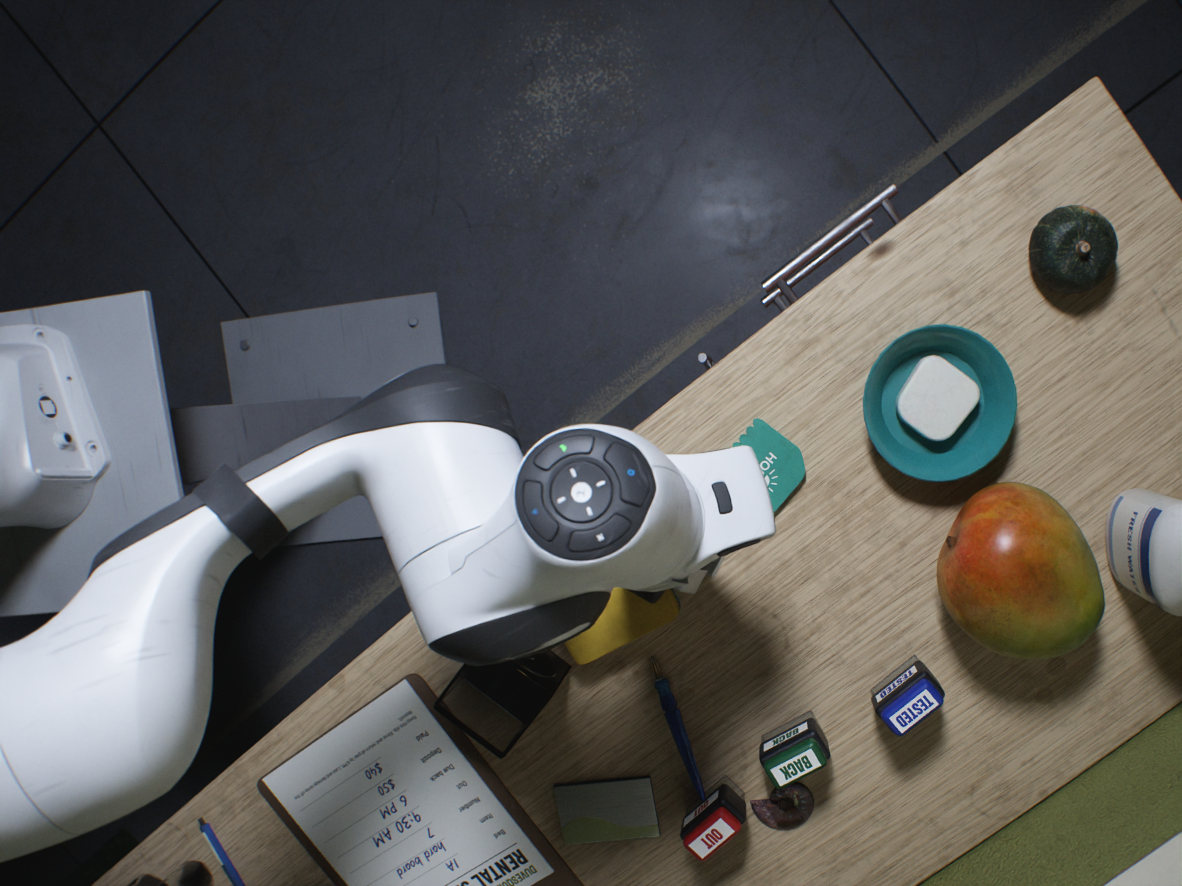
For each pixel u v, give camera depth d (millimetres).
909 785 850
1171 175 1557
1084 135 723
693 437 785
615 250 1608
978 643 820
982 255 747
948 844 863
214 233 1608
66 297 1636
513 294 1627
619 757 850
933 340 743
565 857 874
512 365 1655
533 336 1643
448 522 488
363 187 1588
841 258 1604
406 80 1546
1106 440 778
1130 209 735
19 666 409
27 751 396
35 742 398
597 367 1654
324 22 1524
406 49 1534
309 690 1801
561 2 1514
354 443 494
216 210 1599
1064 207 706
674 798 858
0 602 947
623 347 1645
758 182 1578
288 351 1642
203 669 472
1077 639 722
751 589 813
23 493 827
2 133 1570
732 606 816
